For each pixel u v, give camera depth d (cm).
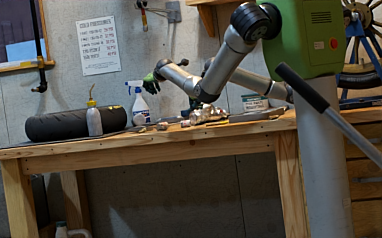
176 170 394.8
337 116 185.2
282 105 374.7
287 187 314.0
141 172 400.9
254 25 254.2
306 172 271.6
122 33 397.0
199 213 393.1
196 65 386.3
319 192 268.7
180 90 390.1
